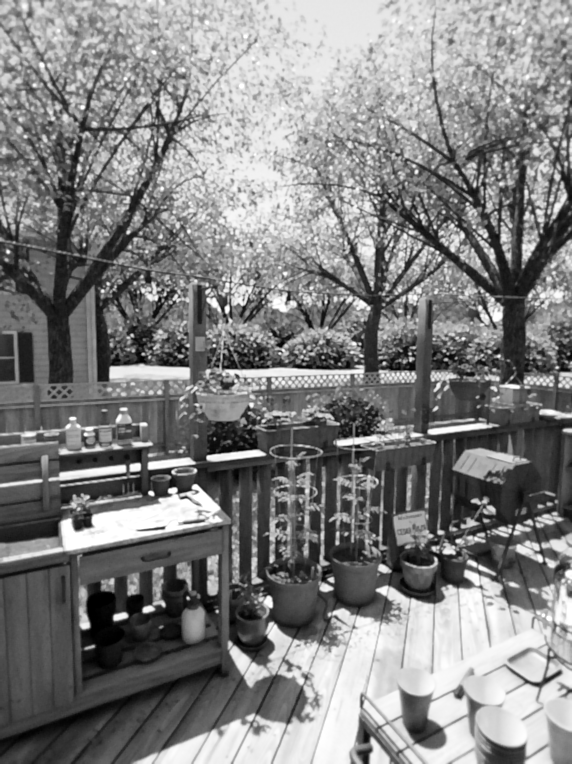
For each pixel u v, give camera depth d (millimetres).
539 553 3701
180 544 2238
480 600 3182
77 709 2098
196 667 2360
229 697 2304
